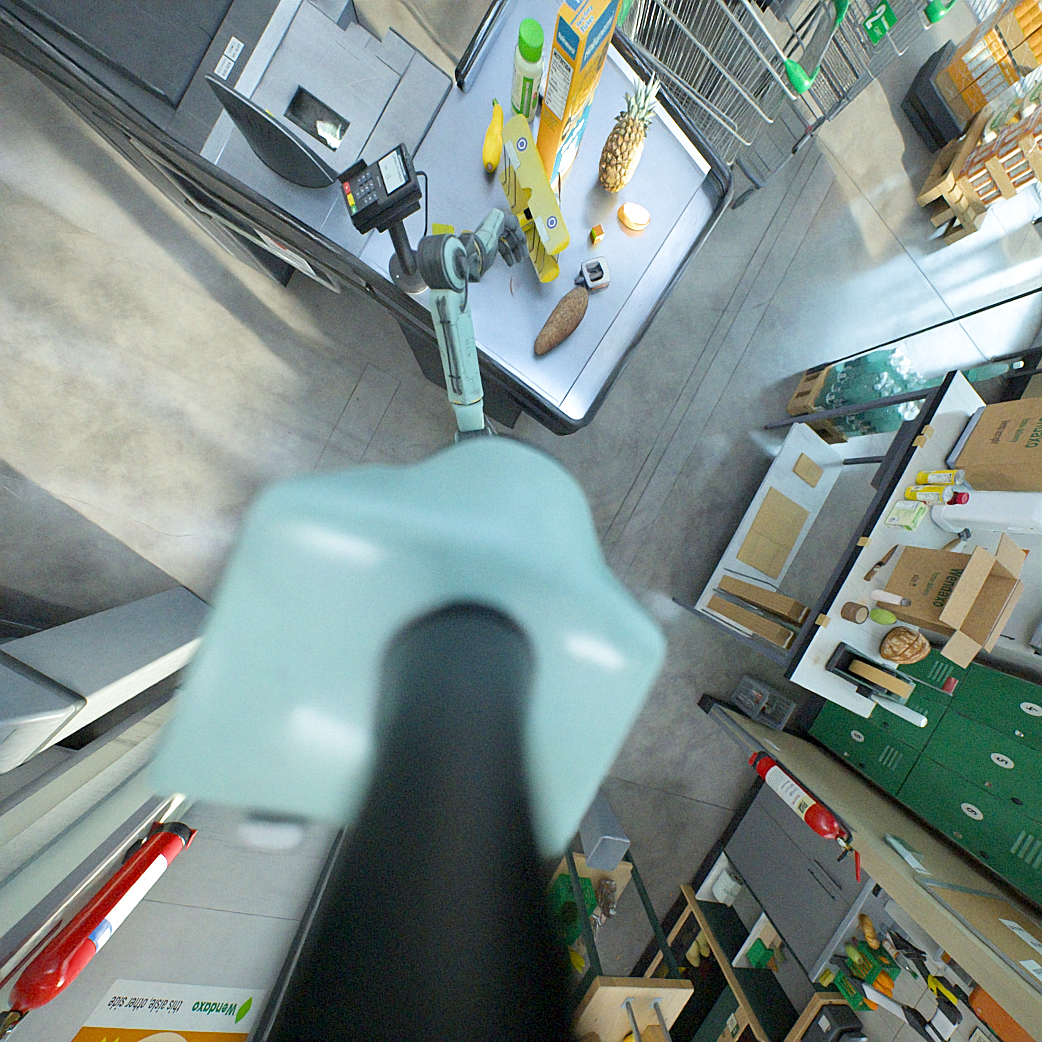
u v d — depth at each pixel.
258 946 1.094
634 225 0.799
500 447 0.136
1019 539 1.704
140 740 1.151
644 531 1.914
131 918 1.013
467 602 0.098
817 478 1.865
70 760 1.002
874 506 1.229
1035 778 1.471
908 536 1.215
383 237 0.696
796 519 1.882
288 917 1.195
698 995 2.411
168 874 1.141
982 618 1.082
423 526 0.094
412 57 0.649
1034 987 0.869
